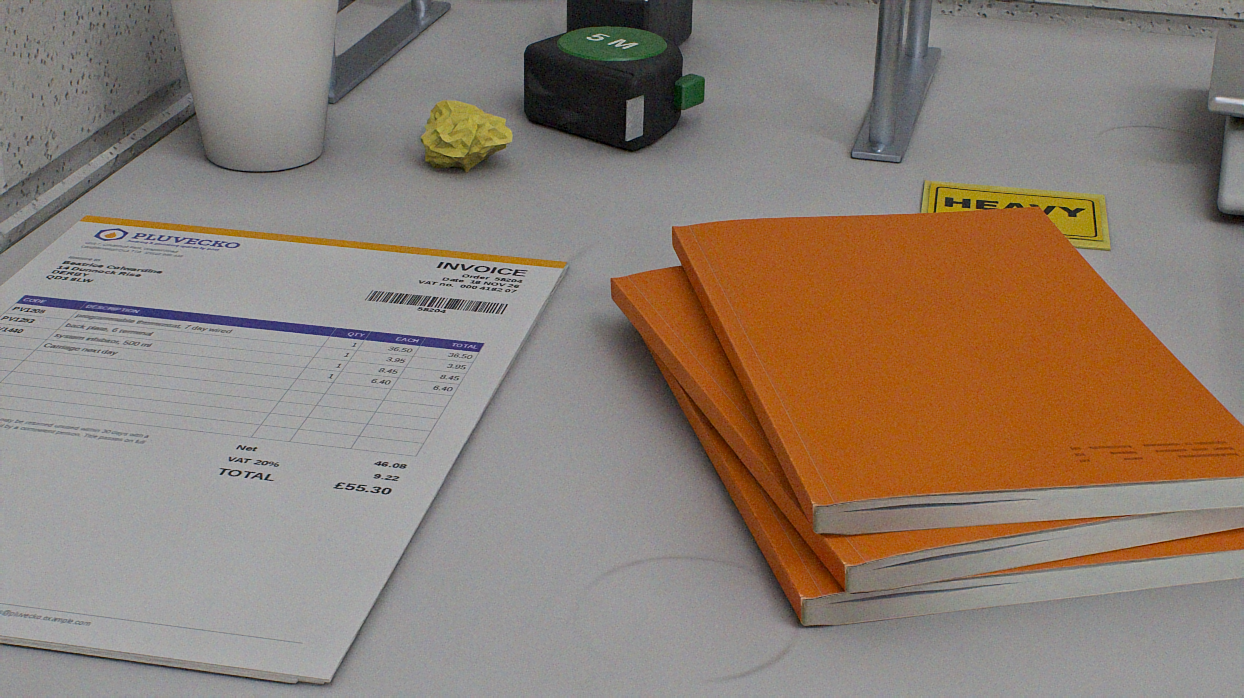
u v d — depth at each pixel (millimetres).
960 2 1159
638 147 924
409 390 692
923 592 573
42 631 553
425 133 893
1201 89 1030
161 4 957
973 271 716
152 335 728
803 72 1042
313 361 711
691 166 910
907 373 638
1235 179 862
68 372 699
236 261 791
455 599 578
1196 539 597
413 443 657
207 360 710
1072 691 543
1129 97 1015
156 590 573
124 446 651
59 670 542
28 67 845
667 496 635
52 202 878
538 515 623
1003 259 727
